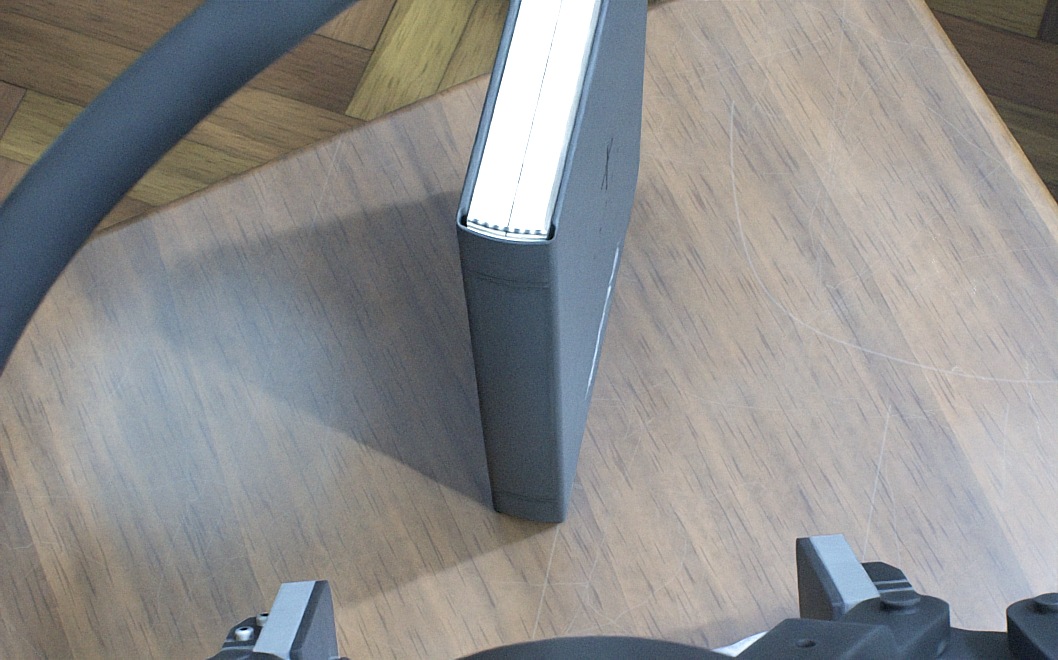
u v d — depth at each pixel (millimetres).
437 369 700
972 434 685
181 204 729
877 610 252
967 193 723
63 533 678
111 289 715
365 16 1423
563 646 168
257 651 258
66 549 676
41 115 1396
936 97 740
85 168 138
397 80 1400
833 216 720
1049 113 1377
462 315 708
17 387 701
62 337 708
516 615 662
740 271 712
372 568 670
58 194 138
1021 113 1377
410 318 708
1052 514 672
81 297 714
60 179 138
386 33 1416
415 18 1421
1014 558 666
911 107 738
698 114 739
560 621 661
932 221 719
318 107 1393
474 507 678
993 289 707
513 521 676
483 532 675
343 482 683
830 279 710
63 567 673
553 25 506
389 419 692
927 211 720
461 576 668
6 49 1419
